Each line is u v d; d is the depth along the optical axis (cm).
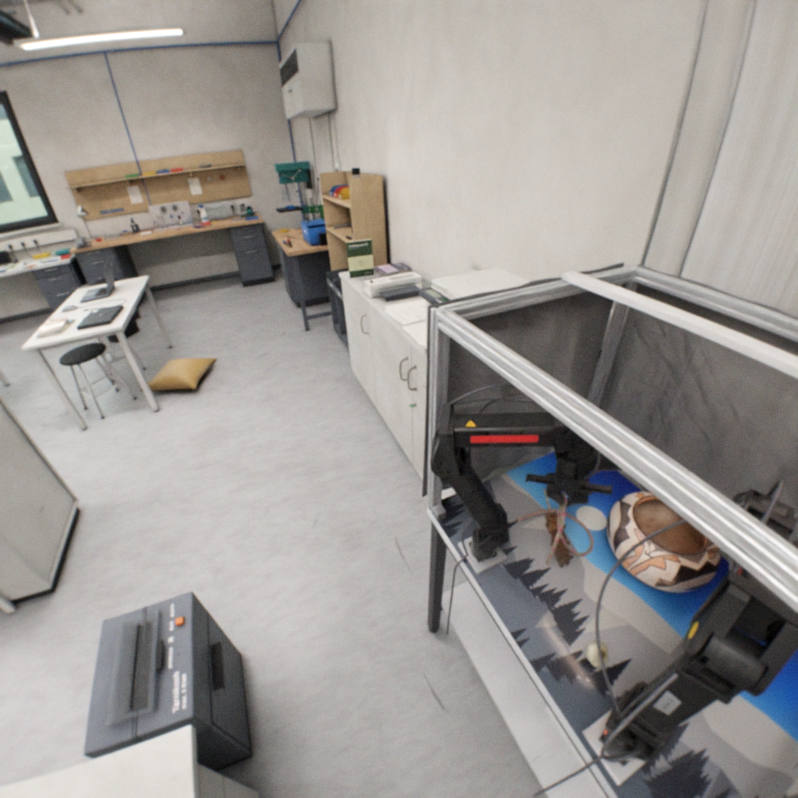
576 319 94.0
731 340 53.6
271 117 492.9
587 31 98.0
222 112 468.7
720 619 38.3
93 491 219.5
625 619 76.4
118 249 458.9
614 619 76.7
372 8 208.7
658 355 92.6
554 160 123.7
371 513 199.1
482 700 127.0
